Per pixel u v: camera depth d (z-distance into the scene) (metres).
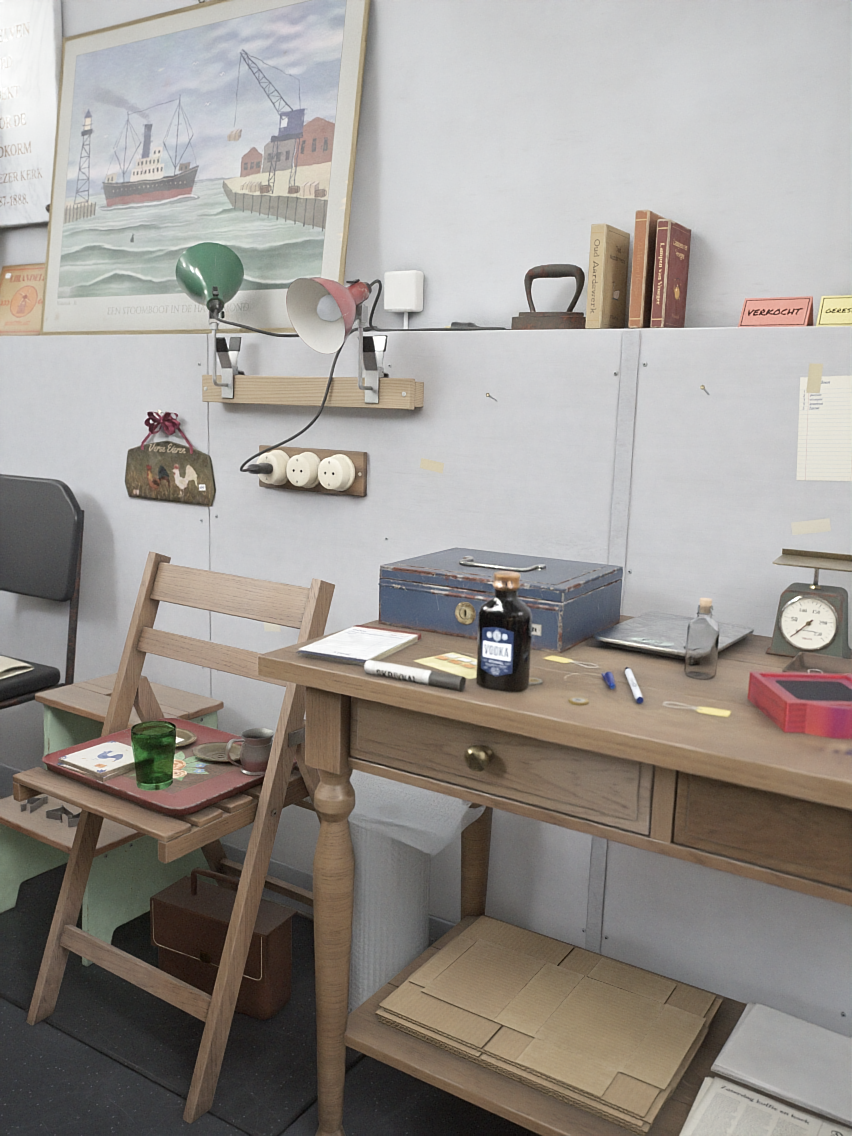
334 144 1.912
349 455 1.887
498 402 1.718
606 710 1.117
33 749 2.573
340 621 1.970
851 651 1.423
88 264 2.285
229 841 2.223
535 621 1.373
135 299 2.202
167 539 2.204
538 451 1.690
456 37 1.801
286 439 1.859
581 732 1.068
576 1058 1.339
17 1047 1.673
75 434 2.323
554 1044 1.367
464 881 1.746
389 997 1.467
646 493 1.597
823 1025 1.555
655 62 1.618
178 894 1.848
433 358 1.777
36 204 2.432
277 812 1.588
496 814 1.832
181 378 2.116
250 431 2.031
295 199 1.963
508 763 1.193
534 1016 1.427
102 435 2.273
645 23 1.618
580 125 1.699
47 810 2.003
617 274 1.642
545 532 1.703
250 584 1.705
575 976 1.530
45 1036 1.703
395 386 1.771
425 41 1.836
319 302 1.676
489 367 1.719
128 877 1.968
